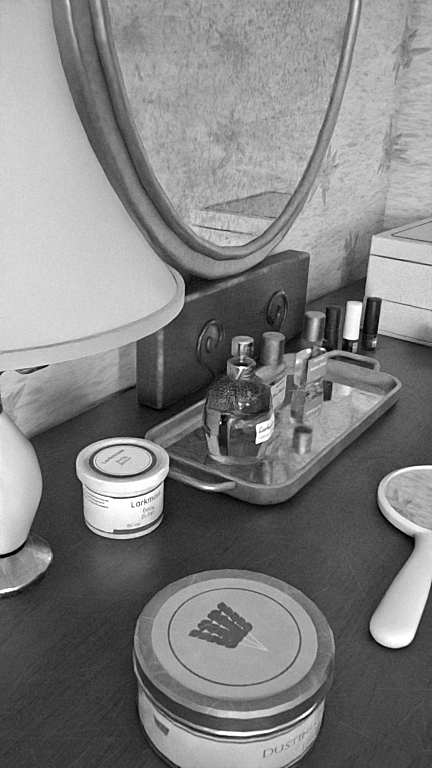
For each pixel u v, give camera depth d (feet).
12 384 2.122
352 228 3.964
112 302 1.116
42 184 1.078
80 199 1.132
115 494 1.643
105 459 1.719
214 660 1.142
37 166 1.076
